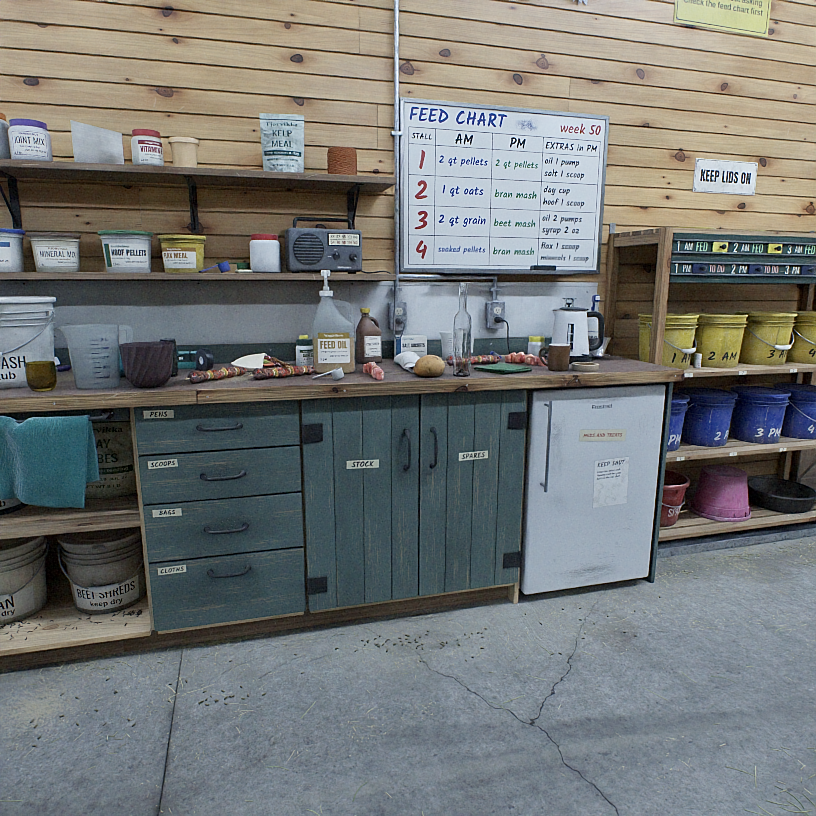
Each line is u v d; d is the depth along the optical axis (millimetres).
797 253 2604
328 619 2214
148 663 1976
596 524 2362
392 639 2120
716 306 3021
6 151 1978
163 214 2267
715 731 1686
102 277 2044
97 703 1786
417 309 2603
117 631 1979
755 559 2740
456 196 2542
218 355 2405
